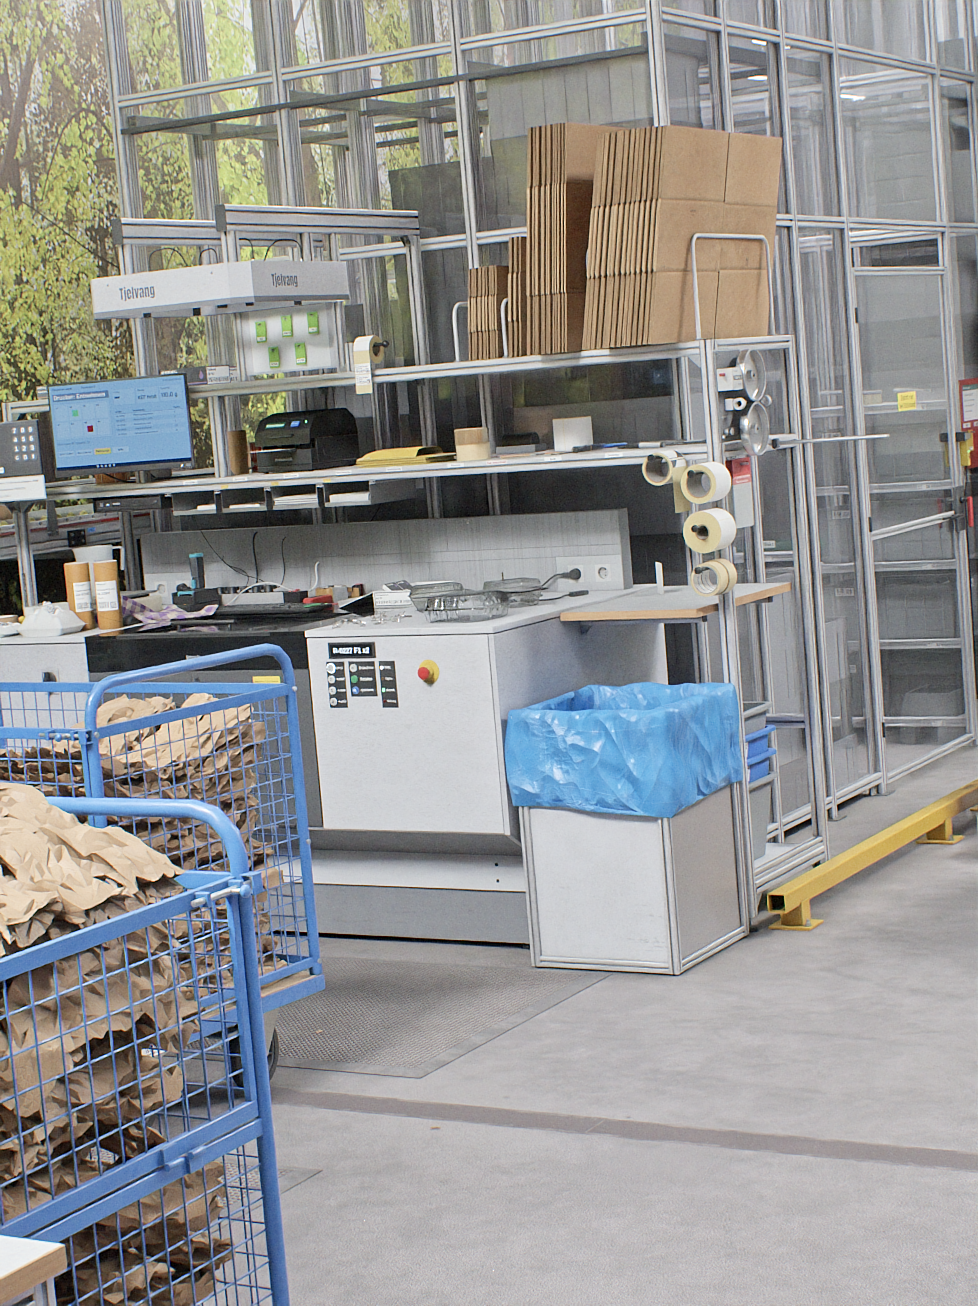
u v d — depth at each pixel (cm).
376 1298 457.8
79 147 1000.0
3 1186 314.0
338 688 727.1
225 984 588.0
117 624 791.3
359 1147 550.8
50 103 984.8
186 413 803.1
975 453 1038.4
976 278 1063.6
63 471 817.7
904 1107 546.8
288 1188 525.5
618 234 697.7
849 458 918.7
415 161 1225.2
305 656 731.5
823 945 704.1
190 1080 617.4
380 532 823.1
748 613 838.9
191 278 730.4
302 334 792.4
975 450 1038.5
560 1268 465.3
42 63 980.9
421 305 824.8
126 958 335.8
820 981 663.6
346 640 723.5
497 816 705.1
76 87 998.9
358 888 756.6
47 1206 320.1
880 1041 600.9
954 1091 555.5
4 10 961.8
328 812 735.5
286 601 830.1
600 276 704.8
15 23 967.3
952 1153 512.6
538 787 695.2
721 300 736.4
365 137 898.3
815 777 773.6
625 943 690.7
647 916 685.8
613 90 795.5
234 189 1092.2
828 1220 479.2
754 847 757.1
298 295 746.0
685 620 724.1
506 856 726.2
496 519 799.3
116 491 827.7
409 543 817.8
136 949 353.3
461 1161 534.7
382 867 749.6
